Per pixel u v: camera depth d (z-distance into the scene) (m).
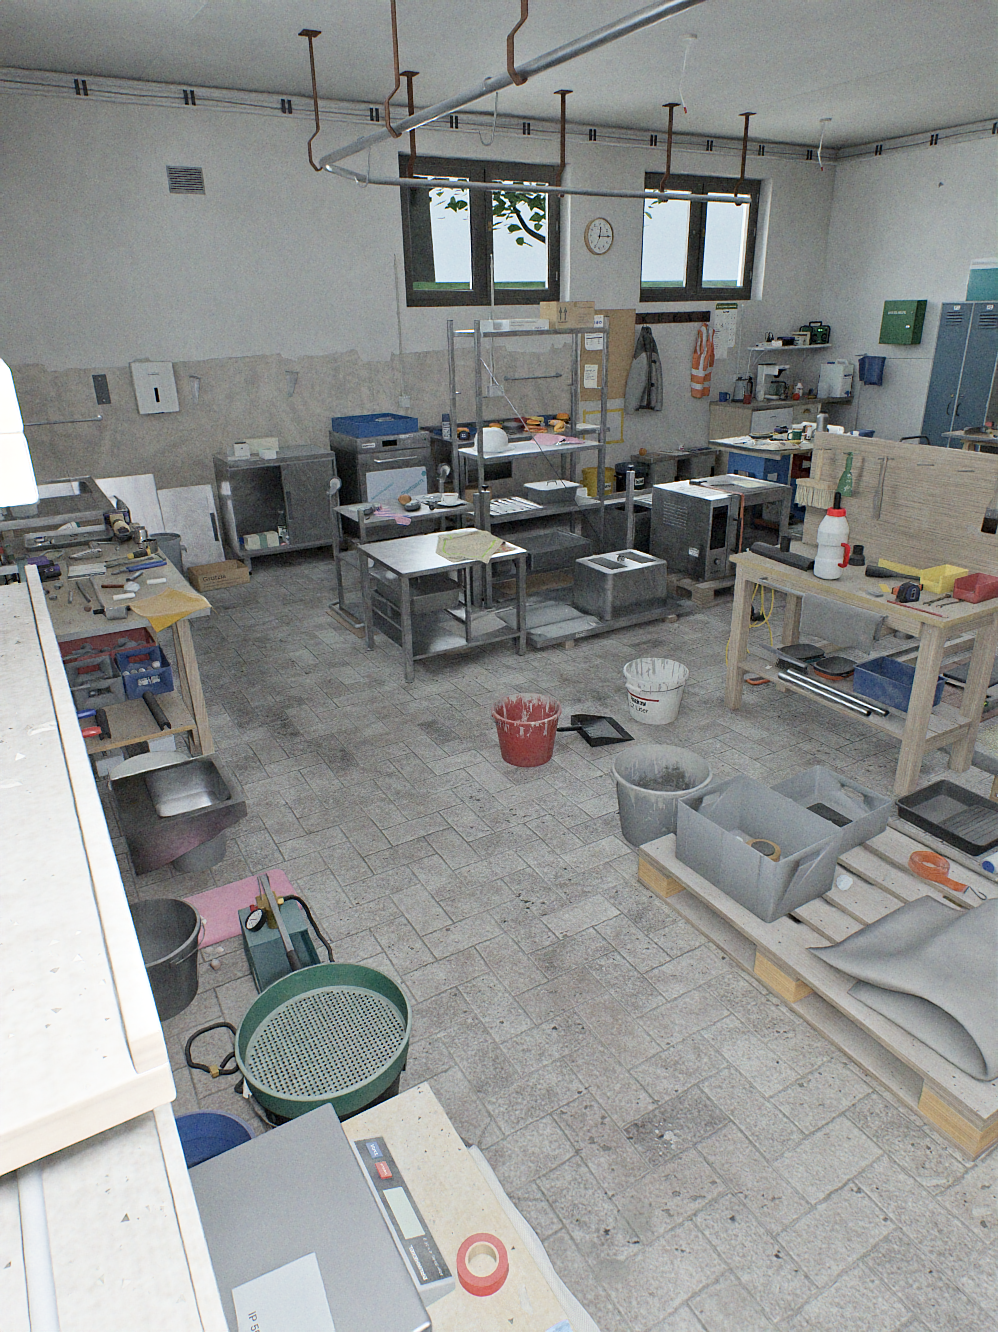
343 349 6.642
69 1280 0.499
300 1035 1.944
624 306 7.818
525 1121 2.039
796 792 3.026
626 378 8.068
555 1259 1.742
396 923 2.708
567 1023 2.315
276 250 6.165
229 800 2.863
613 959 2.537
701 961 2.523
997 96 6.387
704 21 4.530
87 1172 0.562
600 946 2.591
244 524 6.661
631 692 3.948
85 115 5.348
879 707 3.437
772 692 4.250
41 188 5.355
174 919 2.497
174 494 6.331
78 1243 0.519
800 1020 2.308
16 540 4.223
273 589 6.009
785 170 8.244
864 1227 1.789
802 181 8.393
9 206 5.303
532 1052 2.228
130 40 4.636
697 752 3.698
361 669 4.634
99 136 5.419
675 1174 1.907
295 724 4.031
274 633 5.183
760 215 8.411
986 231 7.442
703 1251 1.751
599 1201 1.853
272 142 5.926
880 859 2.925
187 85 5.568
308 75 5.400
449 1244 1.047
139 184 5.611
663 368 8.273
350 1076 1.833
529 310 7.344
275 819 3.279
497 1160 1.948
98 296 5.698
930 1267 1.713
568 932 2.652
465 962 2.540
